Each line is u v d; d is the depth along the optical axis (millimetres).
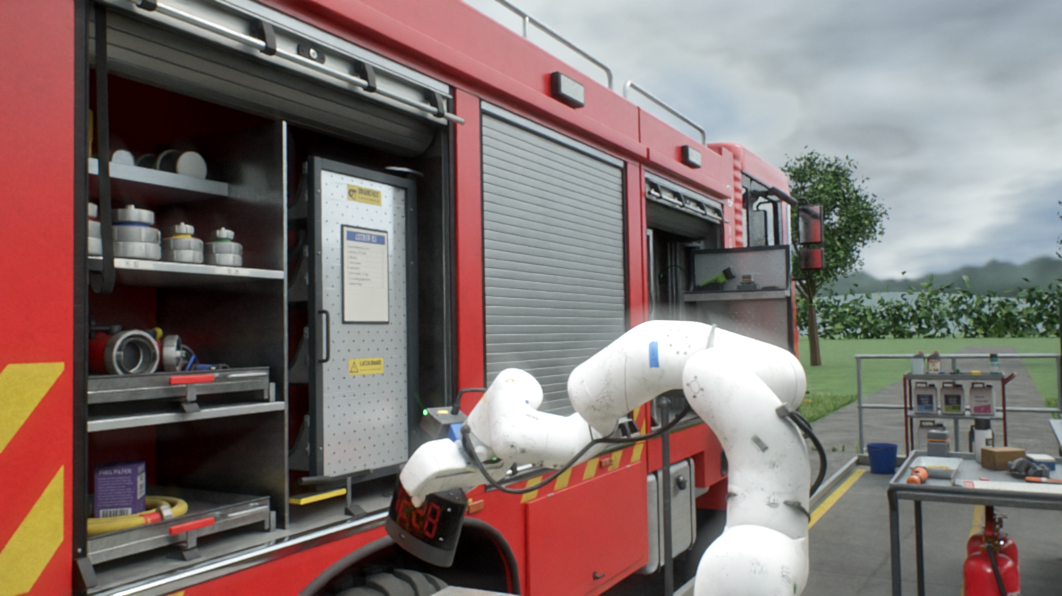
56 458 1601
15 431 1536
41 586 1568
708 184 5104
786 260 5268
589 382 1047
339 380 2475
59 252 1621
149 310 2493
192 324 2431
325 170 2456
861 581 4510
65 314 1627
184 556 1933
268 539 2129
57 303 1614
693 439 4827
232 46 2028
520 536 3095
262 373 2145
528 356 3231
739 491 883
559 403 3440
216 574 1907
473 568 3127
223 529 2073
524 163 3259
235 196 2358
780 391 935
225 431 2352
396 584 2548
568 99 3495
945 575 4590
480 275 2923
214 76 2092
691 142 4991
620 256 4046
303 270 2416
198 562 1918
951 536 5446
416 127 2774
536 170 3342
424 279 2884
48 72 1615
